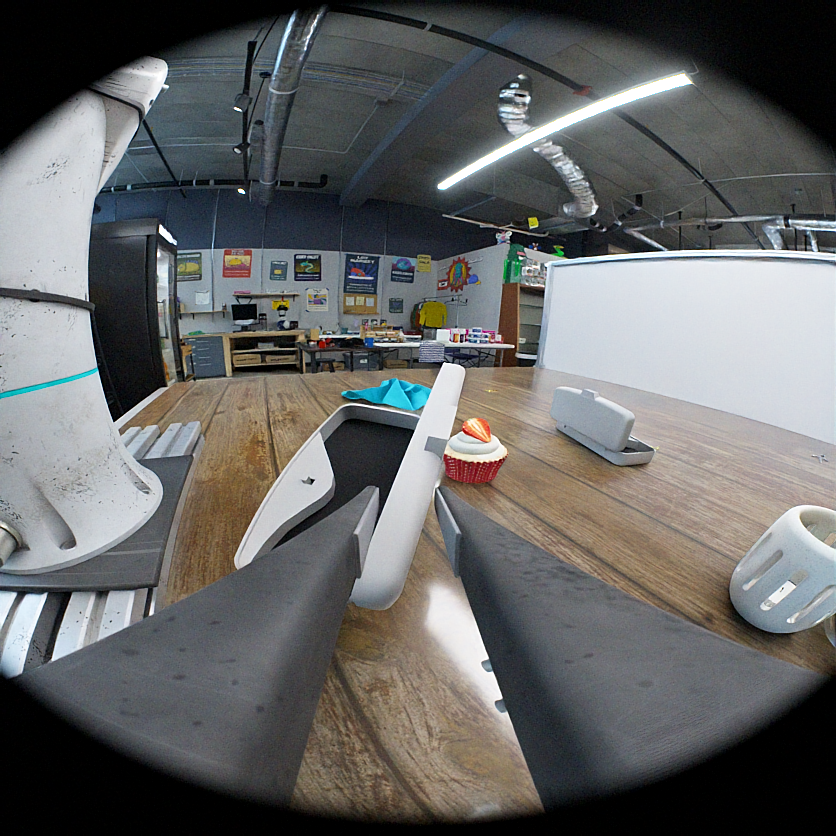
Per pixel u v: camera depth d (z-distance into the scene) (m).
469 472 0.317
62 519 0.114
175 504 0.188
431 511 0.271
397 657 0.125
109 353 1.597
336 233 4.798
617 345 0.981
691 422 0.575
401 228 5.192
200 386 0.736
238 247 4.259
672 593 0.157
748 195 2.306
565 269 1.093
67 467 0.120
